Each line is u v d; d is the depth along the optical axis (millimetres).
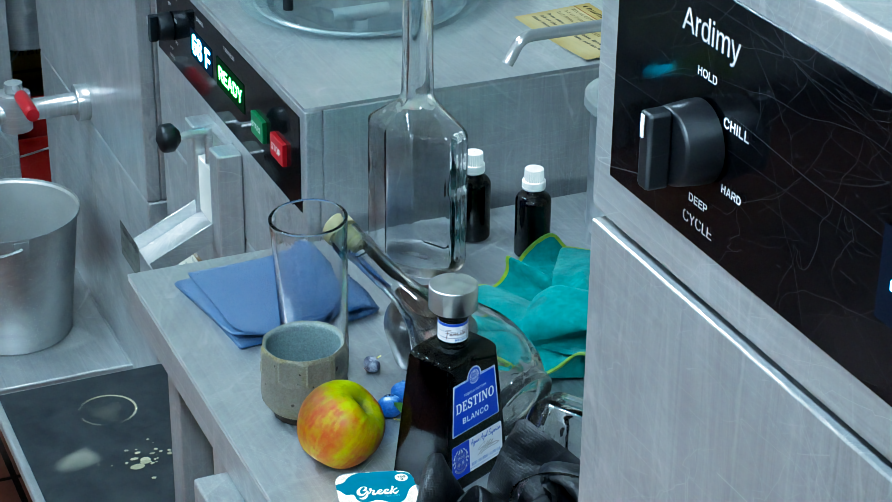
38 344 2922
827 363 760
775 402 801
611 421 948
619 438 943
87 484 2365
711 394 850
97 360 2907
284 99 2070
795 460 795
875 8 709
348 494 1546
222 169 2249
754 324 806
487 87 2091
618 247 909
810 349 769
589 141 2042
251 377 1808
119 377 2590
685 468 885
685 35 815
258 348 1855
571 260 1966
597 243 928
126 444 2445
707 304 854
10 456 3333
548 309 1846
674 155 803
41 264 2854
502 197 2159
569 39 2198
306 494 1639
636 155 874
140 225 2701
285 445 1705
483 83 2087
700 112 798
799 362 779
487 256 2031
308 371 1696
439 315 1585
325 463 1657
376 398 1777
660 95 844
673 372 880
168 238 2352
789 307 776
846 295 737
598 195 919
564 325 1825
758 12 762
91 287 3091
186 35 2381
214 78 2299
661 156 803
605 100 895
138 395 2549
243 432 1723
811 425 778
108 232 2902
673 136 801
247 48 2164
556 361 1832
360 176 2074
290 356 1767
